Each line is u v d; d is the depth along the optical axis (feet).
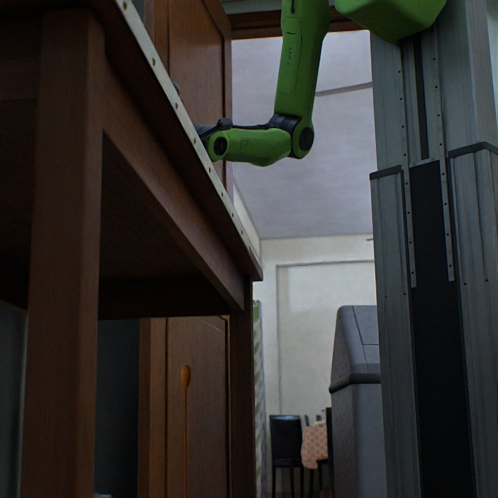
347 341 8.117
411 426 5.318
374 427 7.696
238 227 4.780
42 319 2.212
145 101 3.066
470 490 4.973
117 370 8.451
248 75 19.936
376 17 5.485
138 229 4.710
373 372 7.818
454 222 5.343
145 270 5.691
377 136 5.887
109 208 4.321
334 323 33.357
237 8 11.426
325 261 33.631
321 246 33.799
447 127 5.521
